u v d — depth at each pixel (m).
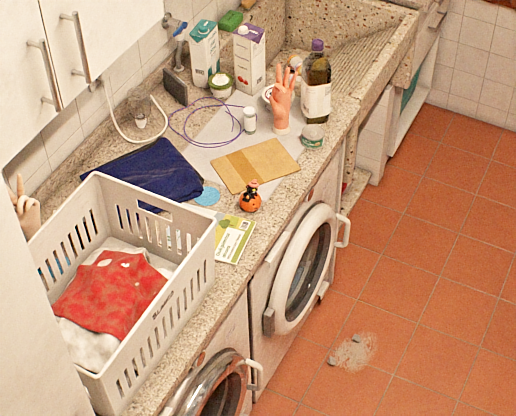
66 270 1.806
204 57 2.263
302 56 2.994
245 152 2.140
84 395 1.365
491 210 3.197
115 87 2.180
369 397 2.602
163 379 1.655
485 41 3.291
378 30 2.786
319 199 2.403
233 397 2.199
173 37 2.381
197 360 1.815
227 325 2.006
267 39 2.866
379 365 2.691
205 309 1.784
